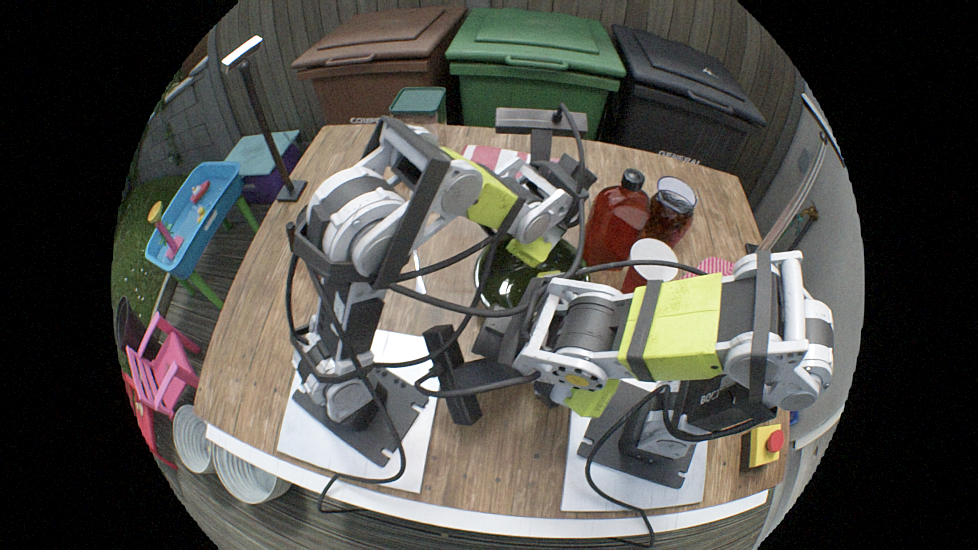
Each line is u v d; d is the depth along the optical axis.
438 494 0.456
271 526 1.043
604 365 0.283
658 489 0.439
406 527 1.127
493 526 0.435
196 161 2.151
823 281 1.109
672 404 0.353
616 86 0.900
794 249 1.402
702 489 0.429
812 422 0.967
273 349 0.561
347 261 0.268
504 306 0.609
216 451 0.991
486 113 1.090
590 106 1.011
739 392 0.246
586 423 0.499
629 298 0.292
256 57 1.407
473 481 0.468
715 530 1.025
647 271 0.596
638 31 1.085
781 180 1.504
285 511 1.095
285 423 0.485
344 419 0.434
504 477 0.471
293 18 1.226
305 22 1.270
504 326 0.359
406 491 0.457
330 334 0.355
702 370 0.222
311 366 0.352
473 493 0.458
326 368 0.361
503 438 0.501
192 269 1.261
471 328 0.590
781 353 0.160
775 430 0.406
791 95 1.064
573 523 0.434
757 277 0.197
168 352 1.145
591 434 0.481
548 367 0.313
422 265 0.650
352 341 0.343
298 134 1.941
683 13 1.013
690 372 0.231
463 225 0.696
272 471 0.454
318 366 0.365
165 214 1.306
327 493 0.447
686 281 0.252
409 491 0.447
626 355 0.250
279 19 1.208
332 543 1.052
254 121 1.837
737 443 0.472
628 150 0.830
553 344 0.375
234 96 1.638
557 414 0.519
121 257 1.738
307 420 0.491
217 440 0.465
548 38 0.908
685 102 0.881
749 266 0.208
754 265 0.204
